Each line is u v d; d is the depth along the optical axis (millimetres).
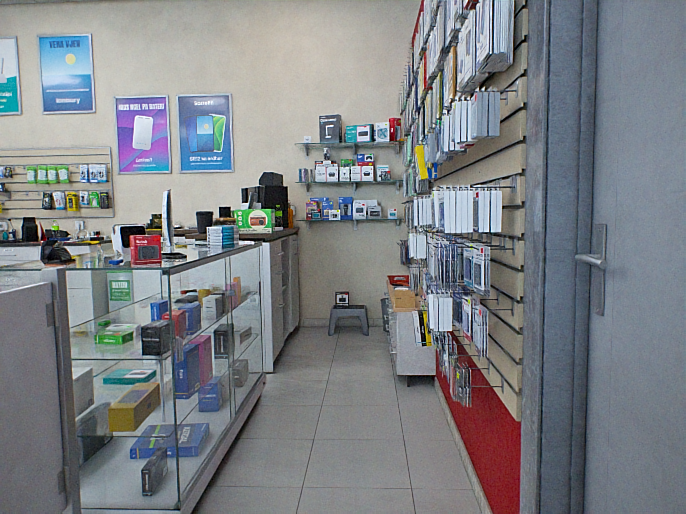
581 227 1210
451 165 2489
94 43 4981
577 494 1269
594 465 1210
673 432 893
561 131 1202
